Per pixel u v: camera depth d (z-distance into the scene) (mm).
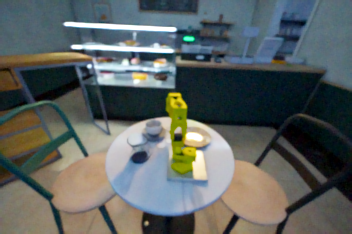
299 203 654
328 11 1781
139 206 450
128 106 2078
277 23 2859
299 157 1683
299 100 1987
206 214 1094
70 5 3479
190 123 897
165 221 1002
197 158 620
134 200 465
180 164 565
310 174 646
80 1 3471
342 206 1194
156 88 1932
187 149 564
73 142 1740
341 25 1632
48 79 2959
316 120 658
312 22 1988
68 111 2411
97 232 965
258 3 3375
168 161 616
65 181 791
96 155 969
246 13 3539
